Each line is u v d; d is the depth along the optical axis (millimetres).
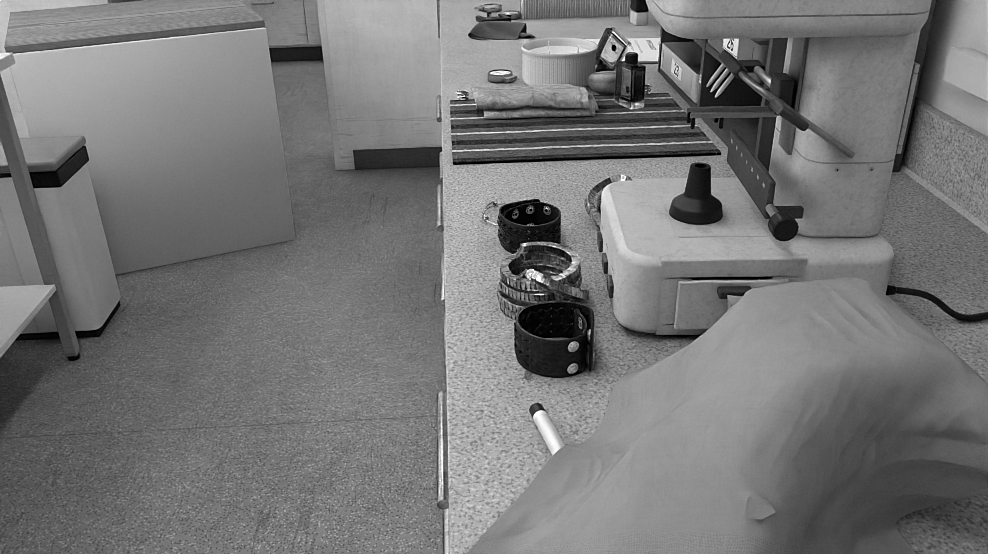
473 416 698
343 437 2116
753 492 485
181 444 2104
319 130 4299
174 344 2518
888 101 727
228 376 2364
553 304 786
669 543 498
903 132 754
